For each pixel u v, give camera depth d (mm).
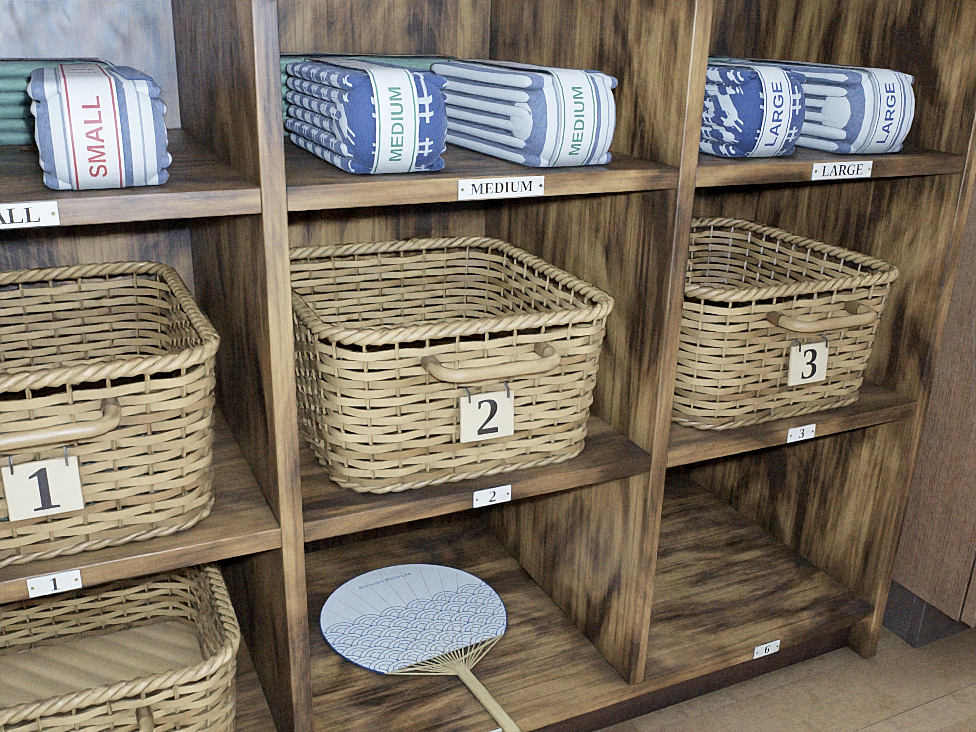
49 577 677
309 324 762
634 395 906
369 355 745
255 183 666
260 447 785
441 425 802
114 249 990
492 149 815
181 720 783
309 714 820
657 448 890
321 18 1002
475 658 1017
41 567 684
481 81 820
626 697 991
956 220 962
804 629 1086
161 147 631
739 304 1221
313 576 1166
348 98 689
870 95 880
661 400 872
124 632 1036
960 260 1044
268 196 654
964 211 963
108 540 708
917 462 1135
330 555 1212
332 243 1092
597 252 934
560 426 851
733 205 1274
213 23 737
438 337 759
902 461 1065
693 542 1265
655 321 858
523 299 1008
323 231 1082
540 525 1133
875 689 1106
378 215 1104
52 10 892
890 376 1066
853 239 1089
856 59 1050
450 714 940
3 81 807
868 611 1128
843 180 1091
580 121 749
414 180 698
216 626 904
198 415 714
